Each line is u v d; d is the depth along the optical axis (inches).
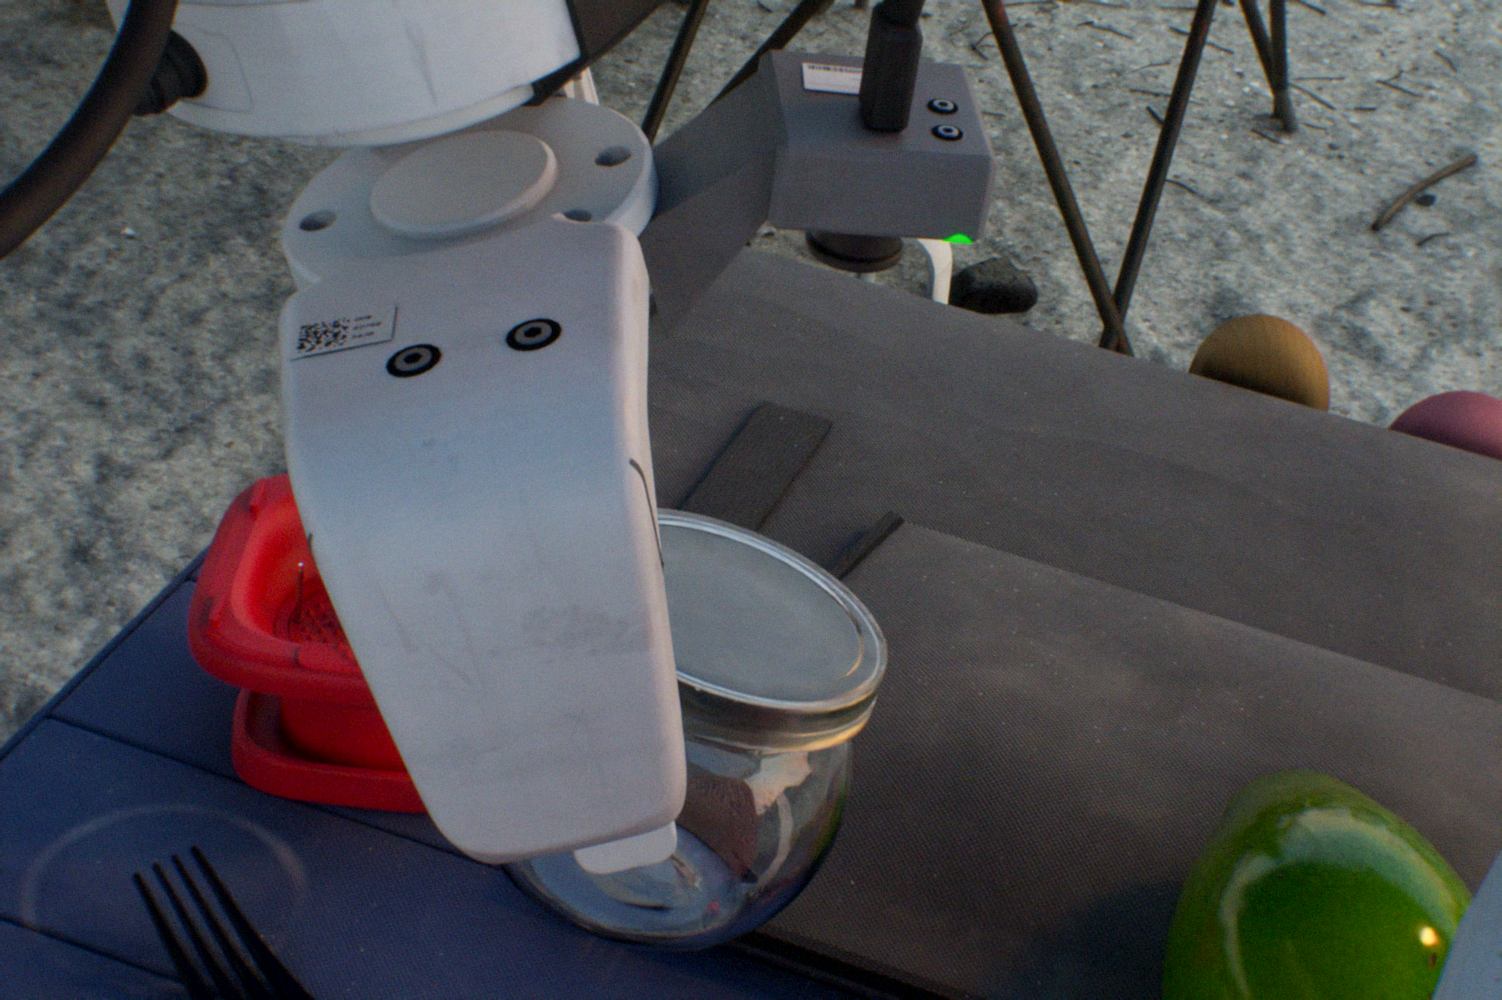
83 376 100.30
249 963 29.03
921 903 30.09
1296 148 126.32
